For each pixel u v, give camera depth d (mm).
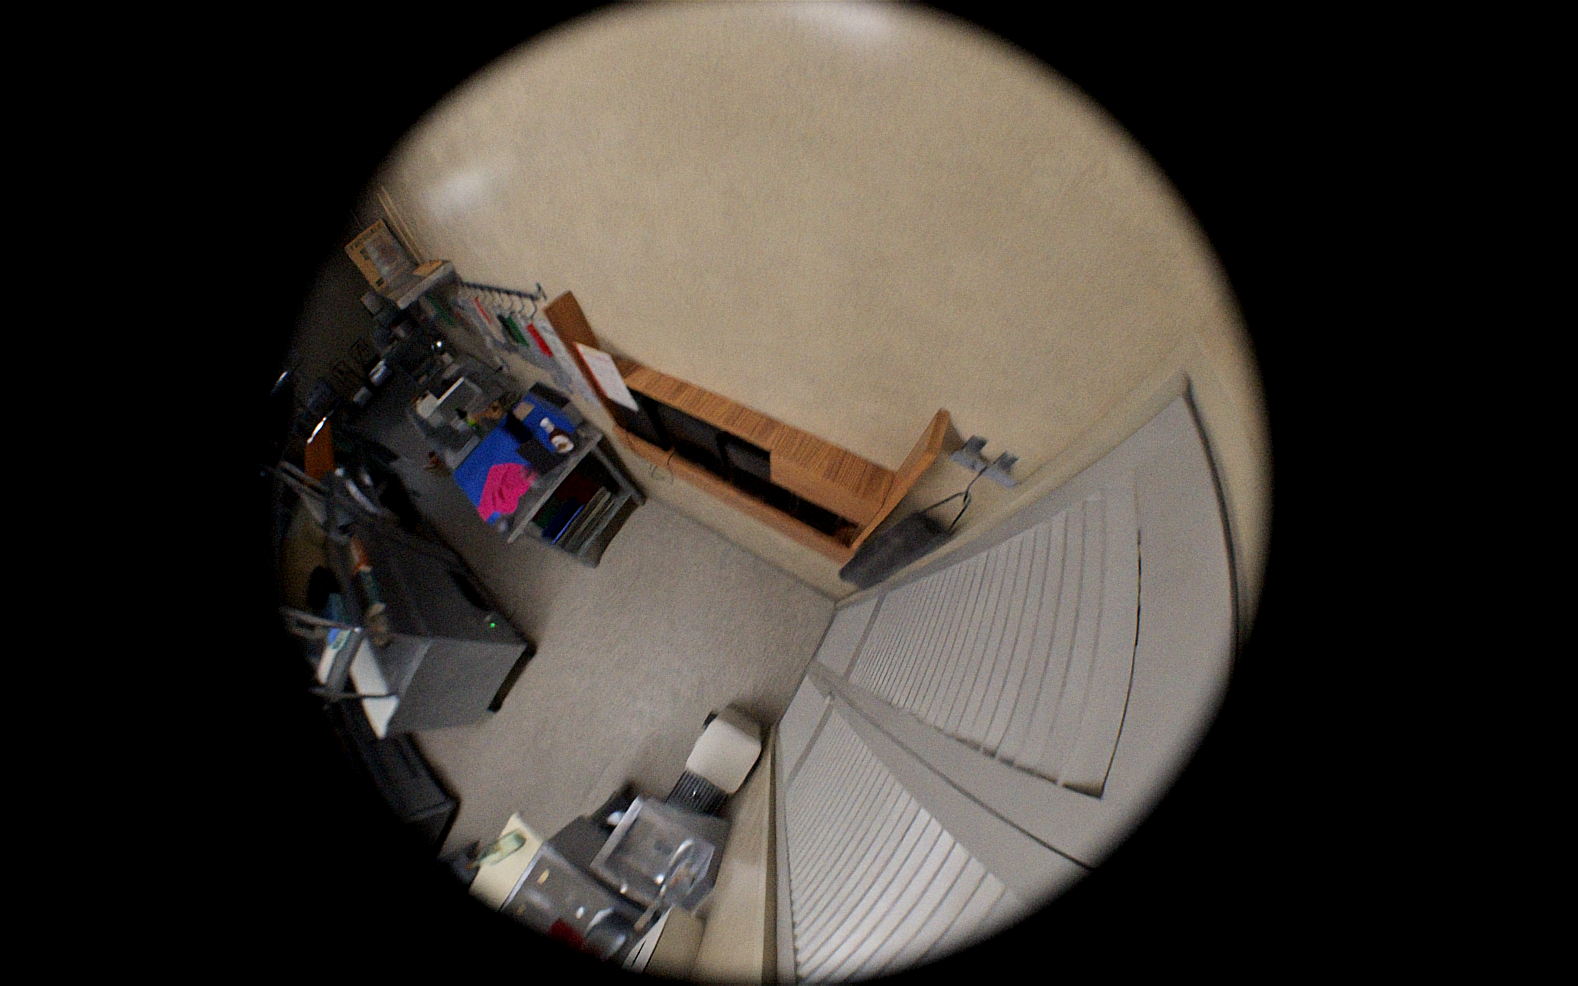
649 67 189
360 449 1638
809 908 262
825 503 687
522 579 2039
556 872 612
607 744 1536
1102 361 241
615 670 1765
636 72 196
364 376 3286
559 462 1446
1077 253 185
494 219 524
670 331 613
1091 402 282
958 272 273
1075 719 177
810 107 197
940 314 323
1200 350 132
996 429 402
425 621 1034
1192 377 143
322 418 1279
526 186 406
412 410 1775
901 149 200
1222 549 99
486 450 1524
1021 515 431
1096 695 166
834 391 526
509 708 1584
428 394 1658
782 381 574
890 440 549
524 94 226
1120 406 247
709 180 309
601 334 762
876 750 463
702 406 702
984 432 419
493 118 267
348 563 877
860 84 162
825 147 229
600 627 1896
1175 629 119
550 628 1876
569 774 1415
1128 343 207
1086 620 223
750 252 380
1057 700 201
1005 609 375
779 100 200
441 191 479
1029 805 150
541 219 476
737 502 953
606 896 588
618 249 476
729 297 466
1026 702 243
